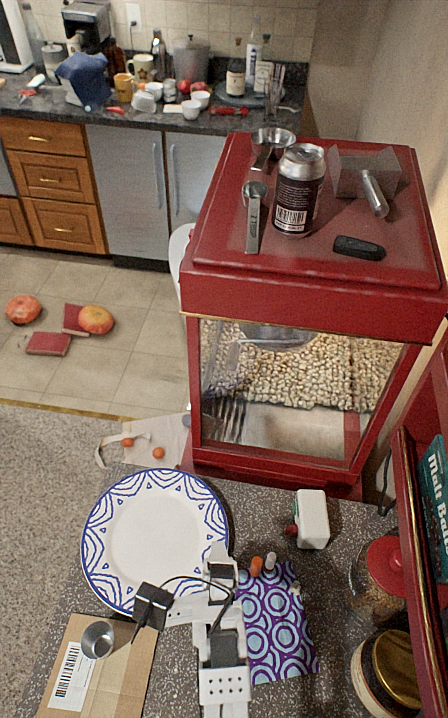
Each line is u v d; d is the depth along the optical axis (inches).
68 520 71.94
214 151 88.12
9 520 71.87
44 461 78.62
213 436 42.58
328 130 104.92
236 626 21.29
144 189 96.21
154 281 110.89
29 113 87.89
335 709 28.60
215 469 43.58
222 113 87.34
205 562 24.14
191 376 34.15
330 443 42.28
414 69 57.67
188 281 27.21
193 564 33.20
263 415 44.20
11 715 57.15
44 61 95.02
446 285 26.12
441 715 18.38
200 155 89.14
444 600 21.55
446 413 20.07
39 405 86.15
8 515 72.38
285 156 25.10
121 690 28.80
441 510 22.06
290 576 33.29
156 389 89.05
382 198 27.61
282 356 48.52
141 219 101.59
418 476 25.37
